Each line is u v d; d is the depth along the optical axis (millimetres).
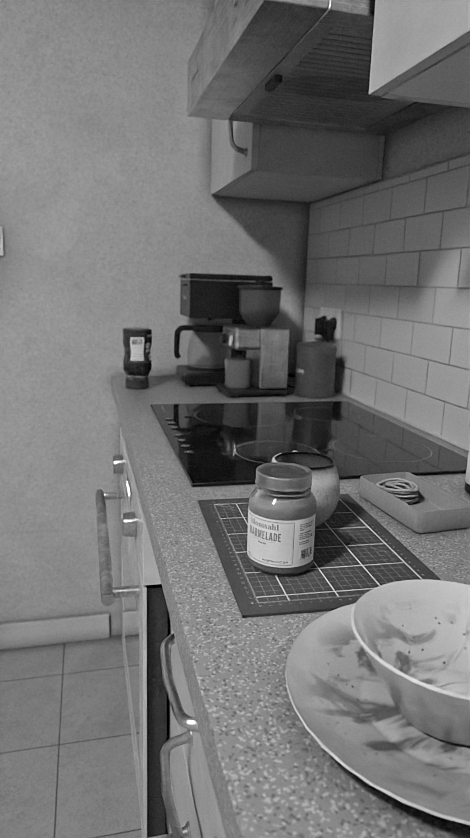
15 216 1737
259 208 1899
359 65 993
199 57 1182
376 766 367
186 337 1933
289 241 1945
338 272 1719
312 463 793
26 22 1640
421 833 342
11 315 1792
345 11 799
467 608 485
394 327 1416
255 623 546
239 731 414
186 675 522
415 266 1320
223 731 414
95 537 2005
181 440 1128
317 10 796
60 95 1697
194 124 1799
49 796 1443
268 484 615
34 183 1730
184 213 1848
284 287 1974
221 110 1279
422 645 480
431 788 355
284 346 1609
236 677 471
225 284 1695
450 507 817
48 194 1745
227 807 372
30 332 1816
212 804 633
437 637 483
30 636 2012
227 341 1621
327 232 1790
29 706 1741
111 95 1728
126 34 1704
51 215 1759
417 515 751
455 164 1171
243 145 1453
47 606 2018
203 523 767
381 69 783
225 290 1699
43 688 1819
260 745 403
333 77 1058
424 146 1291
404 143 1370
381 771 363
